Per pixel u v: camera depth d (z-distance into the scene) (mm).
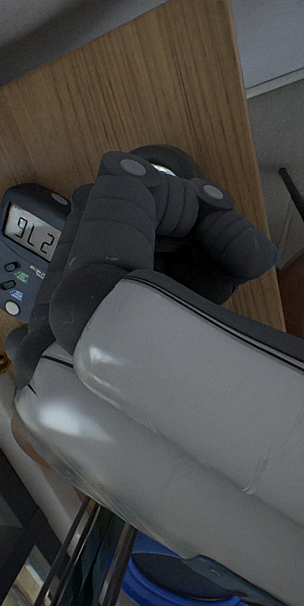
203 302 65
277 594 71
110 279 67
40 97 234
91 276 65
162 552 399
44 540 441
